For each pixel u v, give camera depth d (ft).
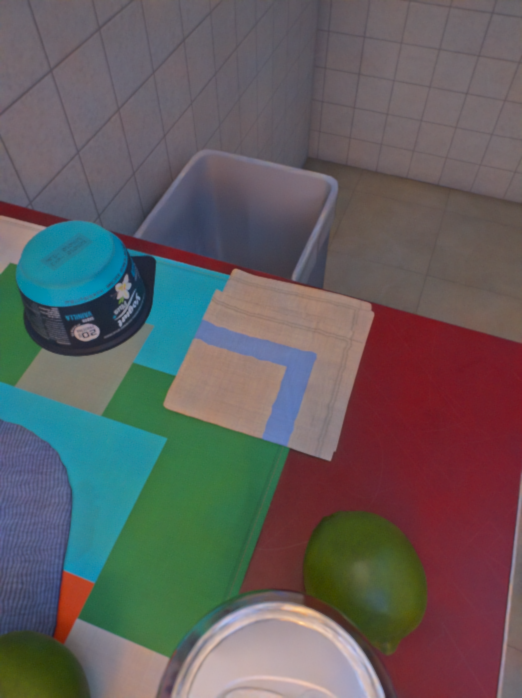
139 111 2.673
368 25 4.983
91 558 1.068
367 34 5.047
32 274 1.245
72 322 1.282
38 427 1.237
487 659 0.965
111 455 1.194
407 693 0.937
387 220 5.682
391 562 0.878
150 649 0.974
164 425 1.236
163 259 1.543
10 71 1.847
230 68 3.546
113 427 1.234
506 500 1.132
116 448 1.204
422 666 0.960
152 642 0.981
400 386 1.297
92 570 1.054
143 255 1.553
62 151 2.219
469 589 1.033
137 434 1.223
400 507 1.127
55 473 1.162
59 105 2.123
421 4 4.695
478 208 5.772
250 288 1.464
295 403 1.248
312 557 0.930
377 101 5.512
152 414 1.253
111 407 1.265
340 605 0.868
